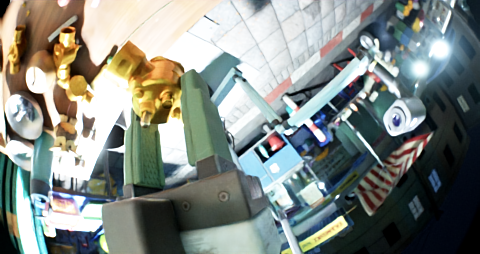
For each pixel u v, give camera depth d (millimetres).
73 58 159
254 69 665
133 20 212
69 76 173
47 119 189
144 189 89
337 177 6213
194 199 58
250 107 2074
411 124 146
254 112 2214
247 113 2139
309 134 5301
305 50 1760
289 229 247
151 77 90
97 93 262
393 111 173
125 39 229
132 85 86
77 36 156
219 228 50
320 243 1495
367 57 221
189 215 55
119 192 1898
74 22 134
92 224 694
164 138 1635
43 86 118
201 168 71
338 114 2071
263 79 1784
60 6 89
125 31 218
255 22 1162
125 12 191
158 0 211
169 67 107
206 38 1060
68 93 183
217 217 52
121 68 79
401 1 1810
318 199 2398
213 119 97
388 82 209
